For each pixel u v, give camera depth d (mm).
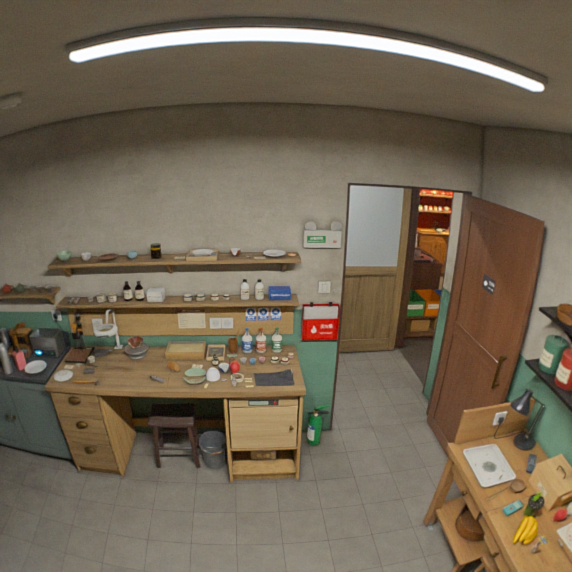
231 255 2766
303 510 2613
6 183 2464
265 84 1697
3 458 2635
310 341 3143
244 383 2619
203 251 2778
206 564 2110
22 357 2553
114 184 2591
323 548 2279
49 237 2667
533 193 2153
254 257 2724
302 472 2985
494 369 2467
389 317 4702
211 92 1929
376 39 728
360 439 3354
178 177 2623
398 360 4638
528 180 2188
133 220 2696
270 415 2657
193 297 2886
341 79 1488
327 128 2588
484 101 1494
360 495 2739
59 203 2588
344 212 2806
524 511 1512
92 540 2115
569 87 763
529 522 1377
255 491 2783
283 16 689
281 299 2865
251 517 2540
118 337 2966
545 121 1546
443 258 7518
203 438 3031
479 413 2090
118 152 2515
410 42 741
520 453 1993
